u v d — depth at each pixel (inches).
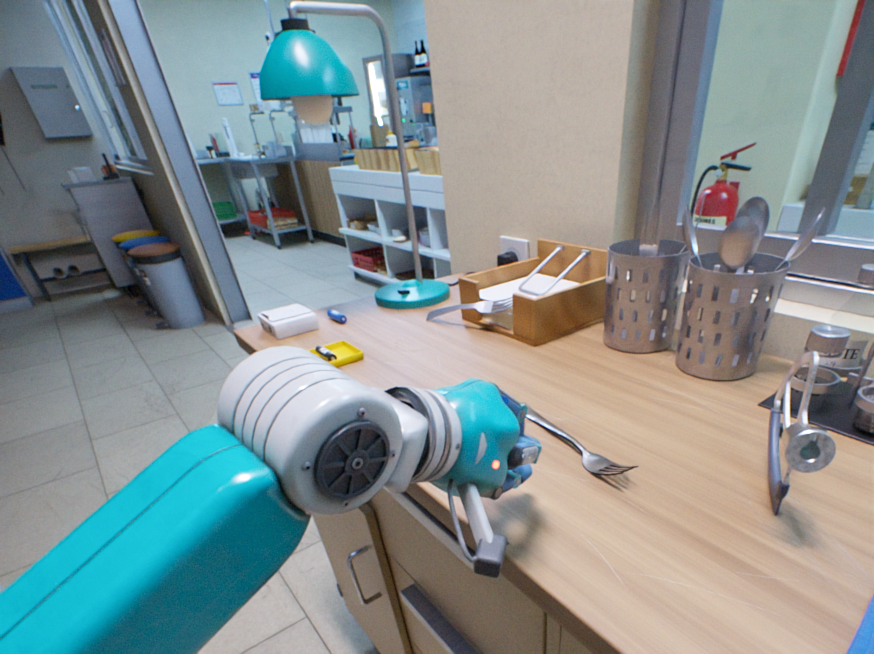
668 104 28.24
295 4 26.15
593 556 15.45
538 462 19.72
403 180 33.91
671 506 17.17
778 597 13.84
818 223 20.38
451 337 31.26
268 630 57.51
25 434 98.92
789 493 17.42
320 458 8.44
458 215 43.29
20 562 68.91
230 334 140.82
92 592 7.42
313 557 66.81
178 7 228.39
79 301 177.33
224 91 251.51
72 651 7.18
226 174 264.76
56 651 7.11
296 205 248.31
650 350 27.60
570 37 28.70
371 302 38.11
